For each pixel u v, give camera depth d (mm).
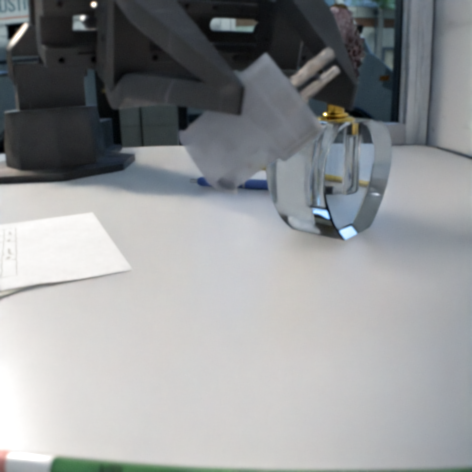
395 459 125
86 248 305
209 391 159
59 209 411
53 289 244
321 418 144
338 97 185
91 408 151
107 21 185
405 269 259
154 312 217
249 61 247
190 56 158
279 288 240
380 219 357
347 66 180
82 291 241
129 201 432
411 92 774
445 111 747
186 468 116
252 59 246
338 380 163
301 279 250
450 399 149
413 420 140
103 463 117
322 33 192
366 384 160
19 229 352
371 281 245
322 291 235
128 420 145
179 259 284
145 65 204
